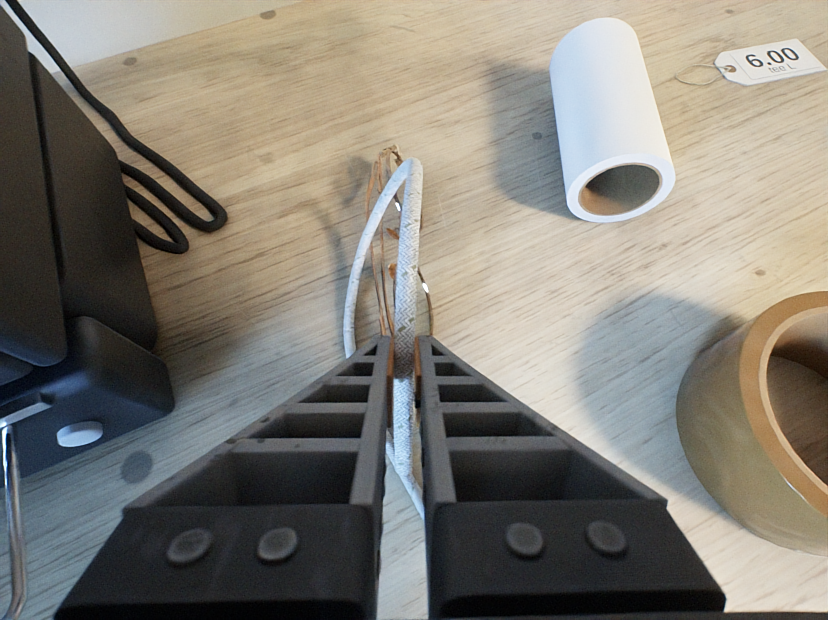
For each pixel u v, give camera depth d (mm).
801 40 321
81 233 185
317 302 234
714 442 176
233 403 211
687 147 277
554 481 71
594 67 237
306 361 220
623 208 245
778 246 244
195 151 284
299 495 69
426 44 327
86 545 186
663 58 315
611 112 221
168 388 201
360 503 55
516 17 339
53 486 196
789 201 257
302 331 227
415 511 189
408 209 121
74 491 195
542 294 234
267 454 66
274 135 289
